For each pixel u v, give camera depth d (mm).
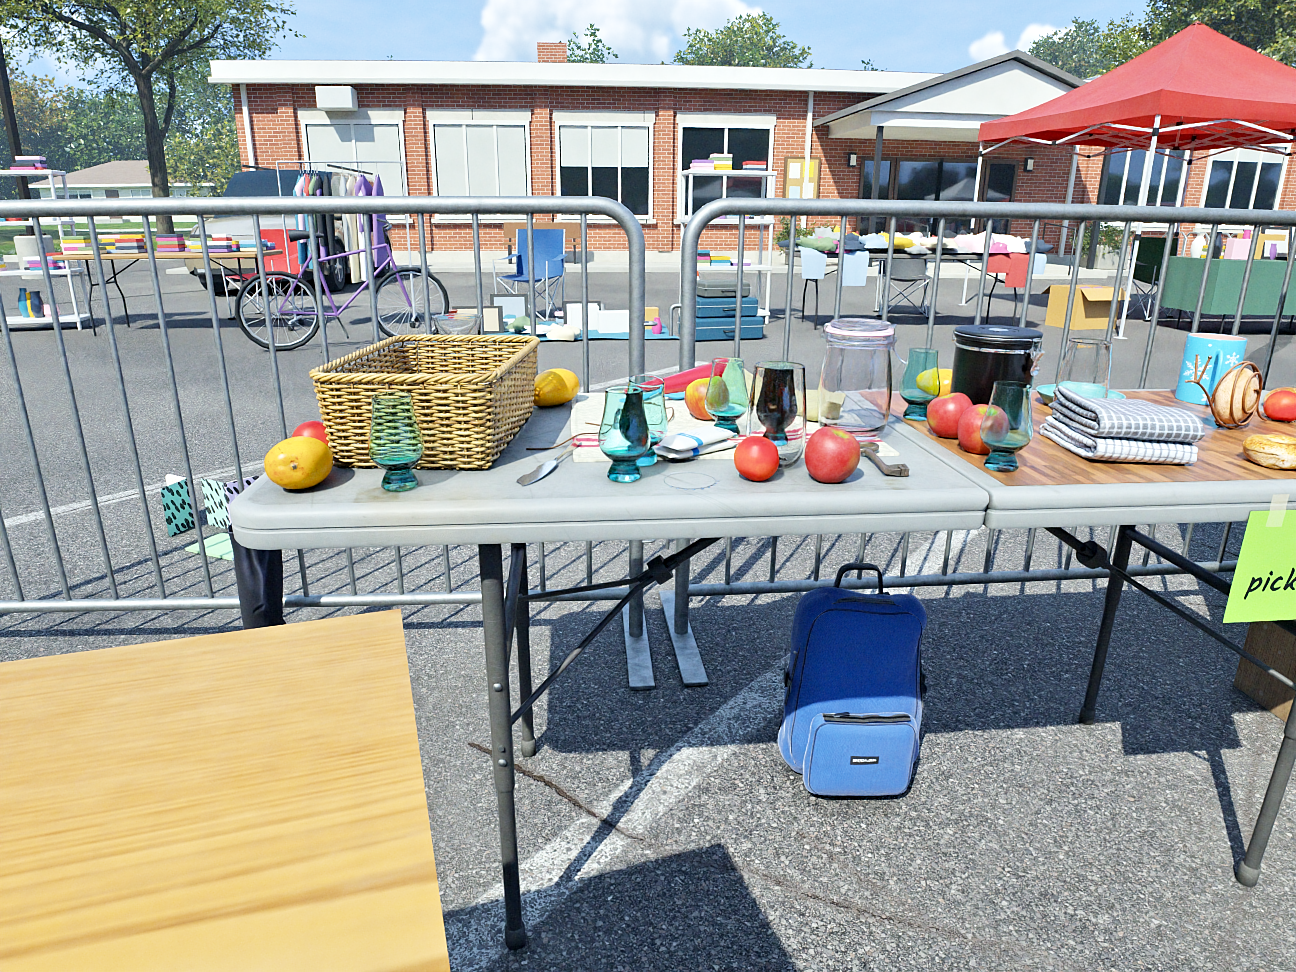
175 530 2791
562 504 938
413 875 347
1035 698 1864
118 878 341
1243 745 1687
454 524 930
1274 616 1071
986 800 1533
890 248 1875
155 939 312
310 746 432
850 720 1454
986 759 1652
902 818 1488
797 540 2782
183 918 323
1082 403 1131
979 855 1398
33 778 401
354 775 410
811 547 2723
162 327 1793
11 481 3344
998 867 1371
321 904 331
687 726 1761
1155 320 1998
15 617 2200
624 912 1282
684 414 1322
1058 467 1081
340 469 1055
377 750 429
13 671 497
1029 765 1632
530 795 1546
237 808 385
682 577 2074
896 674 1498
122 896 332
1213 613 2268
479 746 1689
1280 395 1332
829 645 1483
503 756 1100
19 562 2554
